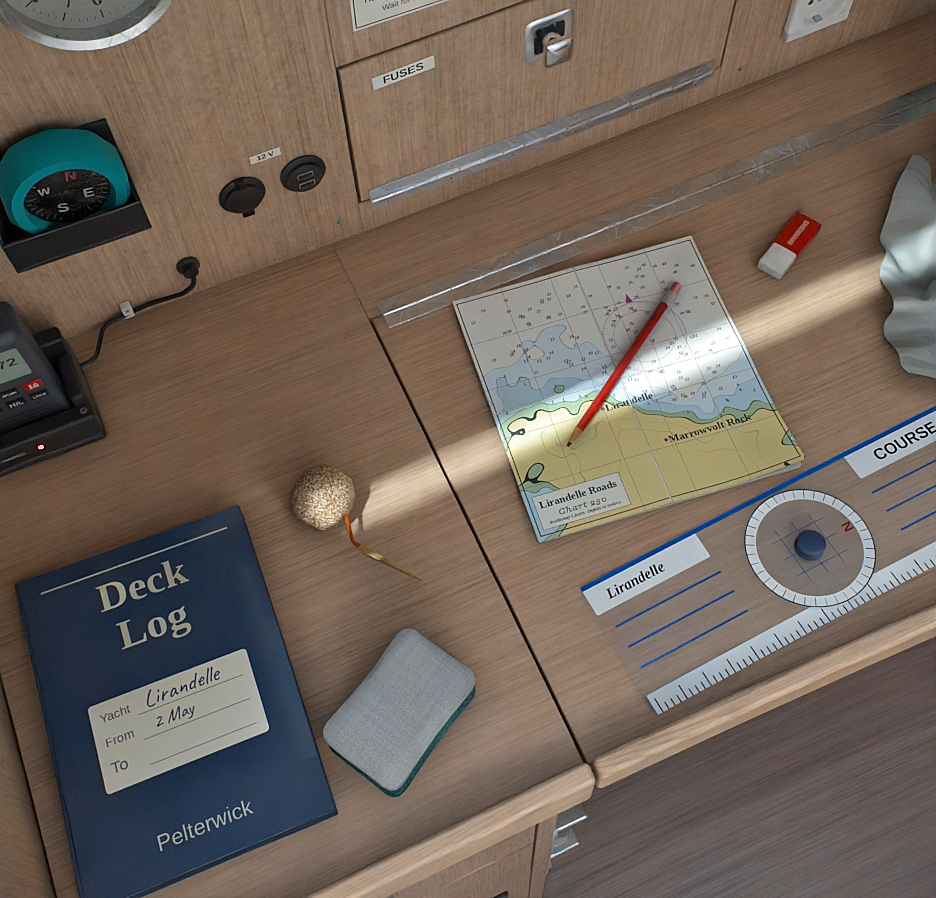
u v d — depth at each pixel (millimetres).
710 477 934
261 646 870
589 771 823
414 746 821
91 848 812
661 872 1610
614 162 1084
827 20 1078
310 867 819
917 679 1718
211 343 1009
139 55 810
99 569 901
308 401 981
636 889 1601
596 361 983
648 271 1023
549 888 1604
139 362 1002
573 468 941
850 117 1097
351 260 1044
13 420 933
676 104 1097
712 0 1002
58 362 952
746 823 1635
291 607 902
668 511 929
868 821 1634
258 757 835
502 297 1015
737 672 871
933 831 1628
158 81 833
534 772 843
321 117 923
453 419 970
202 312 1023
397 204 1045
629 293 1013
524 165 1075
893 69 1121
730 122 1101
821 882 1602
